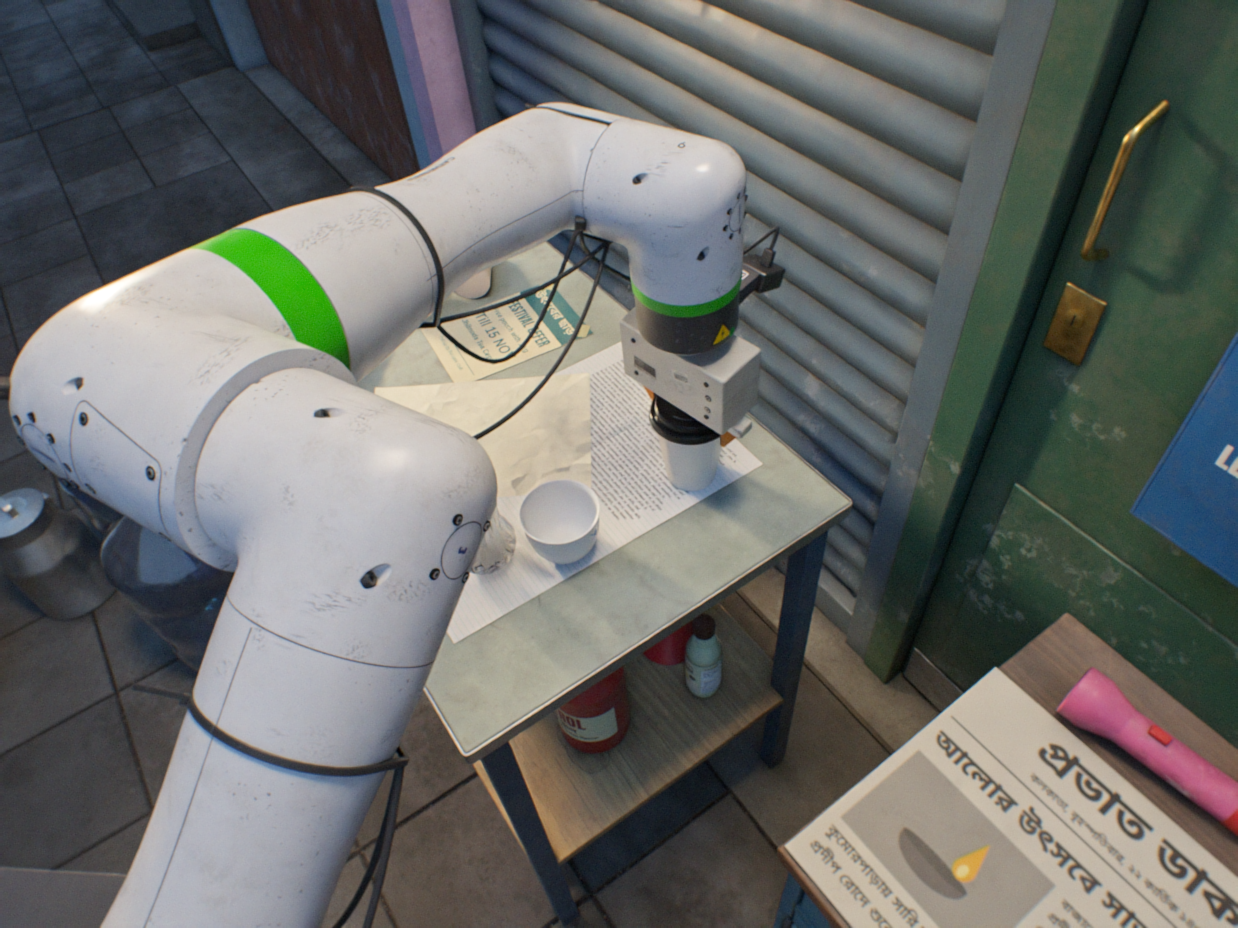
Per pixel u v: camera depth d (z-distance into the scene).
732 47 1.209
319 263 0.514
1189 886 0.686
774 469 1.025
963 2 0.878
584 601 0.919
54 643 1.829
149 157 3.314
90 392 0.412
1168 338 0.859
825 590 1.692
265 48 3.756
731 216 0.697
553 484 0.948
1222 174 0.742
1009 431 1.107
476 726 0.831
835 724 1.593
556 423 1.099
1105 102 0.792
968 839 0.725
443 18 1.852
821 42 1.066
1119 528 1.028
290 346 0.425
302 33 3.111
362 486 0.366
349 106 3.040
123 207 3.067
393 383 1.175
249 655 0.367
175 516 0.395
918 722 1.583
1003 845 0.719
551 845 1.204
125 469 0.404
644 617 0.900
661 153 0.682
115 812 1.571
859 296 1.251
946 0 0.892
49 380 0.424
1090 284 0.906
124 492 0.412
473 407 1.130
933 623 1.468
